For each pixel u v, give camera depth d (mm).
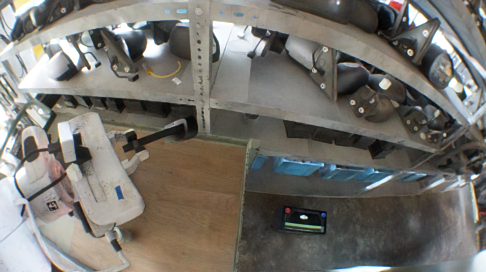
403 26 312
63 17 273
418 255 923
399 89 477
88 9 271
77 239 285
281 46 591
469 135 316
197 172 446
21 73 503
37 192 103
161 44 597
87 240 293
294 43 530
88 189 157
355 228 1159
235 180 446
